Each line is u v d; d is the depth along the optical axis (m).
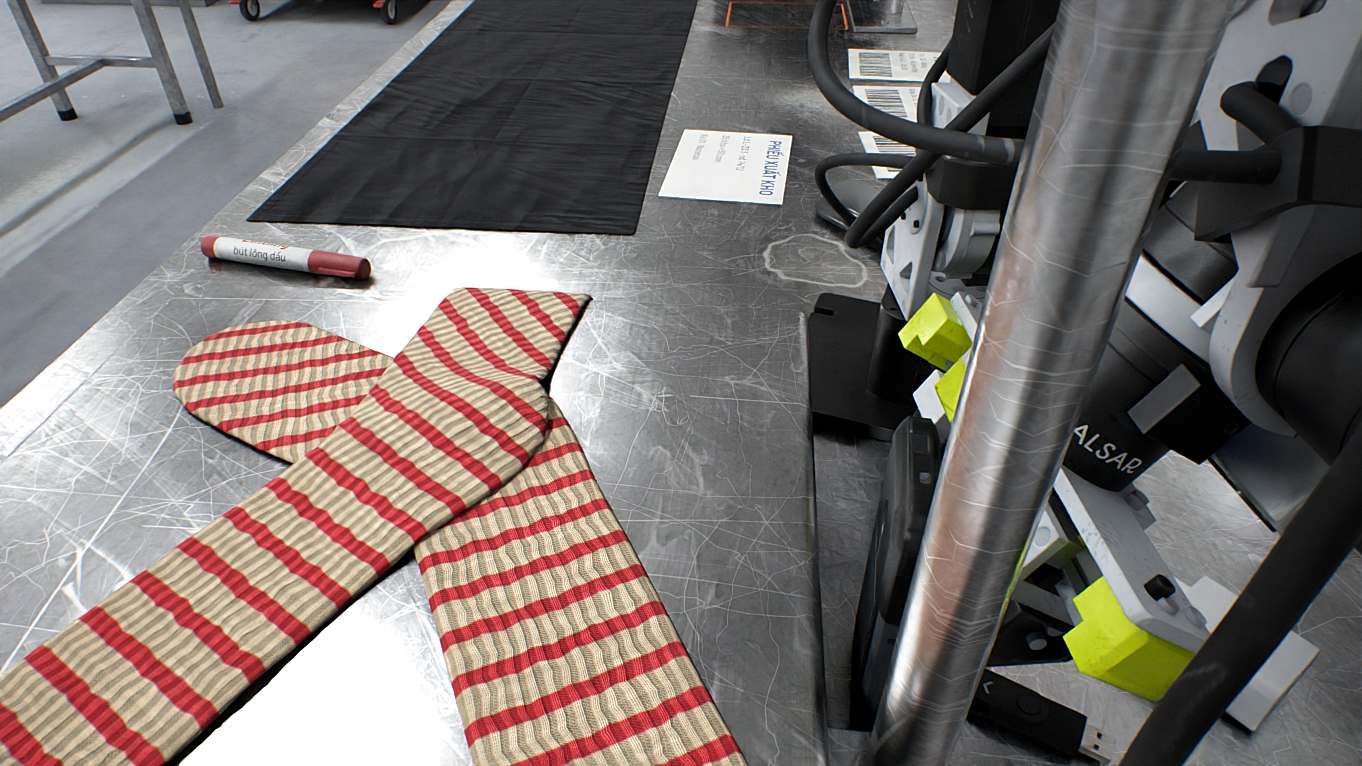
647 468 0.361
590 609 0.300
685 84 0.947
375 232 0.682
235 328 0.437
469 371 0.402
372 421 0.371
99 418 0.388
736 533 0.332
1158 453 0.262
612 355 0.424
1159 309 0.241
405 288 0.616
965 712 0.242
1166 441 0.244
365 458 0.353
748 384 0.406
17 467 0.363
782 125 0.853
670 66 0.993
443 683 0.282
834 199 0.550
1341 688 0.362
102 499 0.348
